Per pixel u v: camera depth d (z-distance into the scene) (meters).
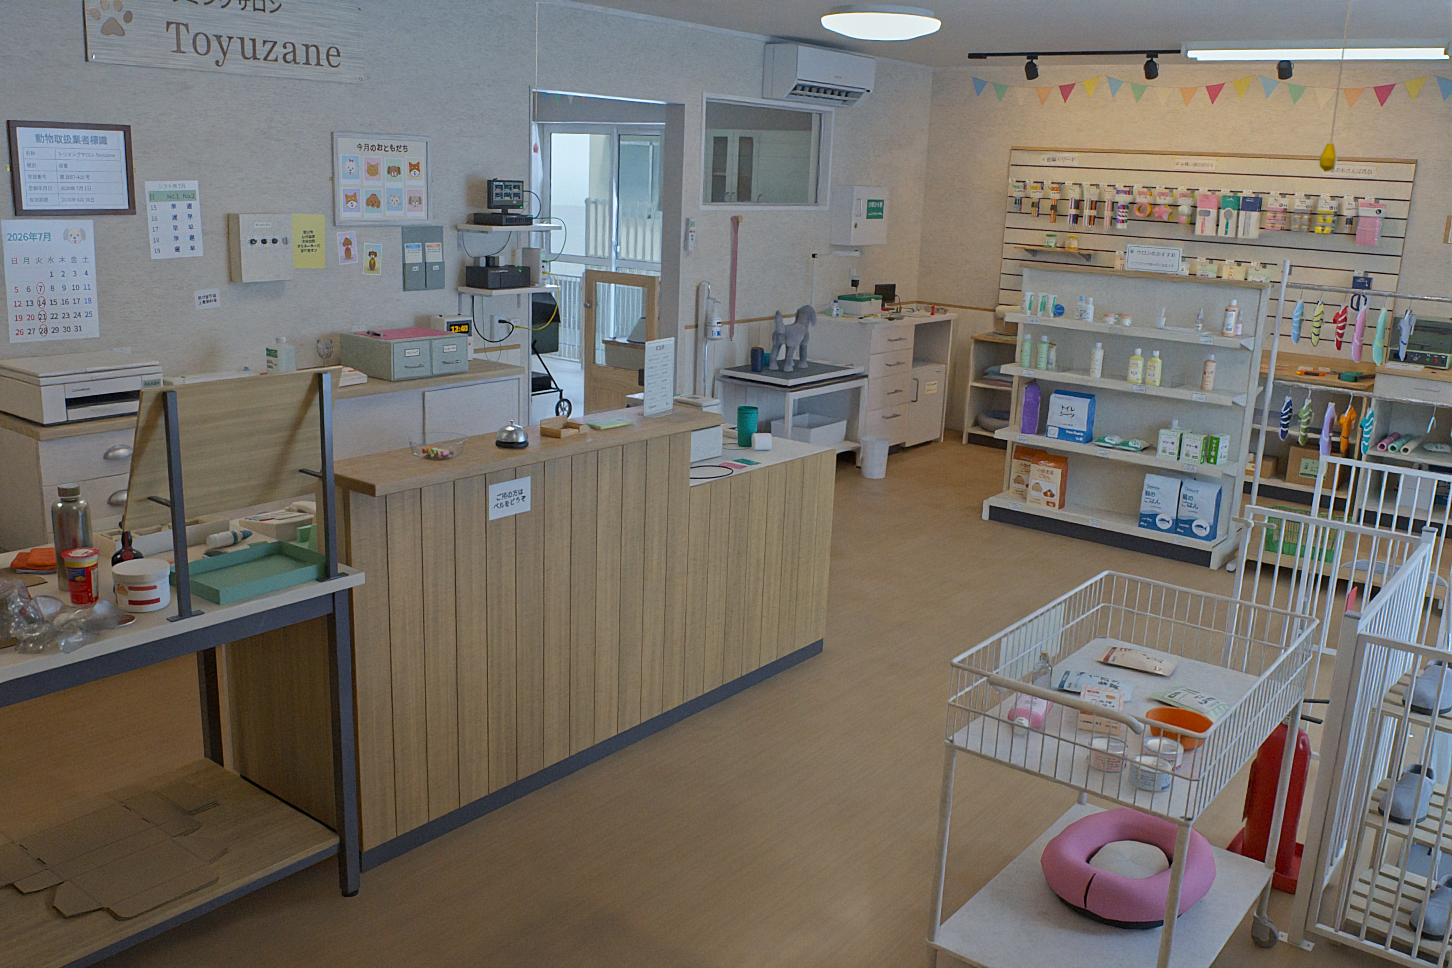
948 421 8.703
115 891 2.606
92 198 4.184
